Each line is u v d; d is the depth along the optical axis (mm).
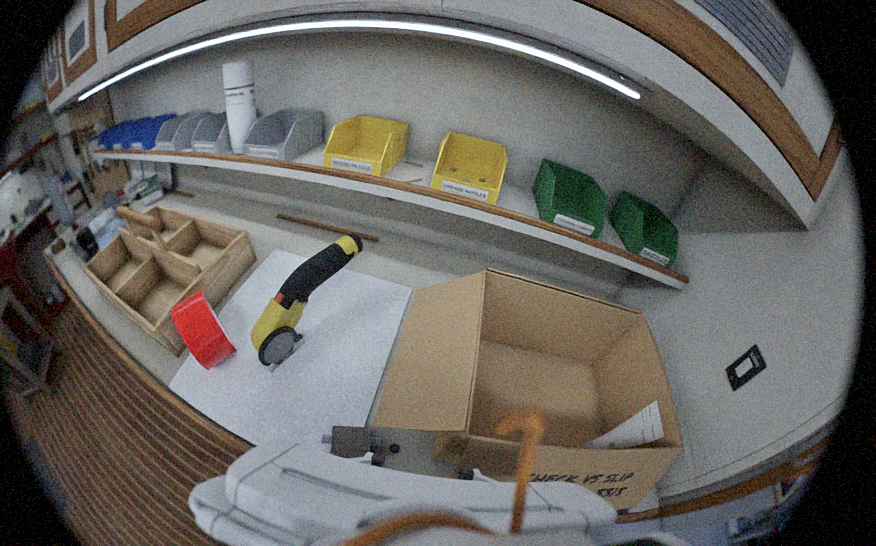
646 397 301
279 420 322
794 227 147
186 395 300
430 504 80
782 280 169
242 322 422
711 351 293
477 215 424
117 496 433
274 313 348
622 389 363
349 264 581
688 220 411
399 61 414
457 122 476
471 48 375
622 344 404
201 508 56
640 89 174
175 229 540
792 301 145
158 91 478
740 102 104
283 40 397
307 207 690
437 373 286
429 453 333
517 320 436
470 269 634
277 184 657
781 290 169
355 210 667
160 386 280
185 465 726
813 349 93
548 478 211
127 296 339
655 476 203
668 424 237
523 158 493
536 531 68
